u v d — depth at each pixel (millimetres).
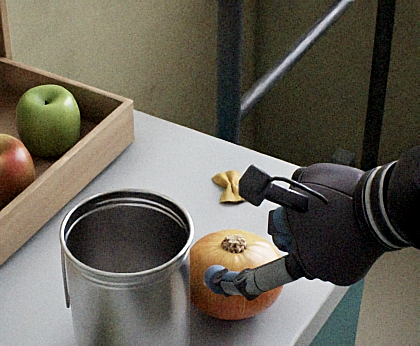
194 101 2032
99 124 1060
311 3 2060
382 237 712
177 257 781
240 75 1221
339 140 2209
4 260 980
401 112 2078
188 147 1125
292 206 735
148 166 1102
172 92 1942
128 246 882
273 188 726
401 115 2082
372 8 1984
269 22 2145
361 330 1697
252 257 893
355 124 2162
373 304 1741
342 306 1081
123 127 1090
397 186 686
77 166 1037
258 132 2327
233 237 902
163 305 802
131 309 793
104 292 787
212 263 890
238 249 895
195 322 926
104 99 1104
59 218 1043
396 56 2013
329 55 2104
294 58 1369
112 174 1094
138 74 1813
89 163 1055
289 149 2302
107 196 846
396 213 684
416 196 674
